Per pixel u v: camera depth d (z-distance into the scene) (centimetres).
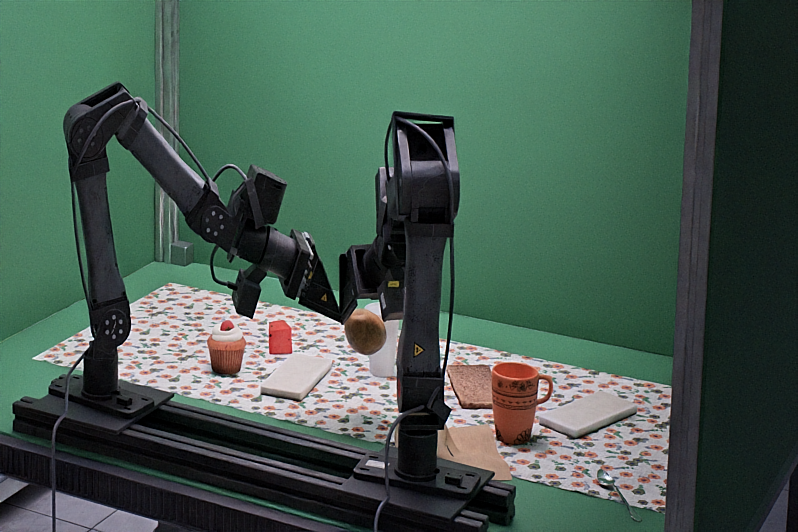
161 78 381.4
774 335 269.9
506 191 346.2
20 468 294.1
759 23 240.6
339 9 360.1
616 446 292.9
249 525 270.9
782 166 263.4
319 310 296.4
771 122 253.5
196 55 380.1
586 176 337.0
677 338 233.1
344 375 323.3
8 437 297.3
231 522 272.3
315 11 363.1
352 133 362.6
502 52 342.5
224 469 276.6
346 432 298.3
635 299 335.3
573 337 375.1
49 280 353.1
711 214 228.3
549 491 276.7
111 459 288.0
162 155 289.5
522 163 343.6
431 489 262.5
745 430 257.1
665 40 325.0
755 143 245.3
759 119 246.2
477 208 350.0
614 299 337.5
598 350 336.4
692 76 227.0
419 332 261.1
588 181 336.9
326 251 369.9
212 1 376.0
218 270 382.8
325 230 369.3
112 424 287.5
